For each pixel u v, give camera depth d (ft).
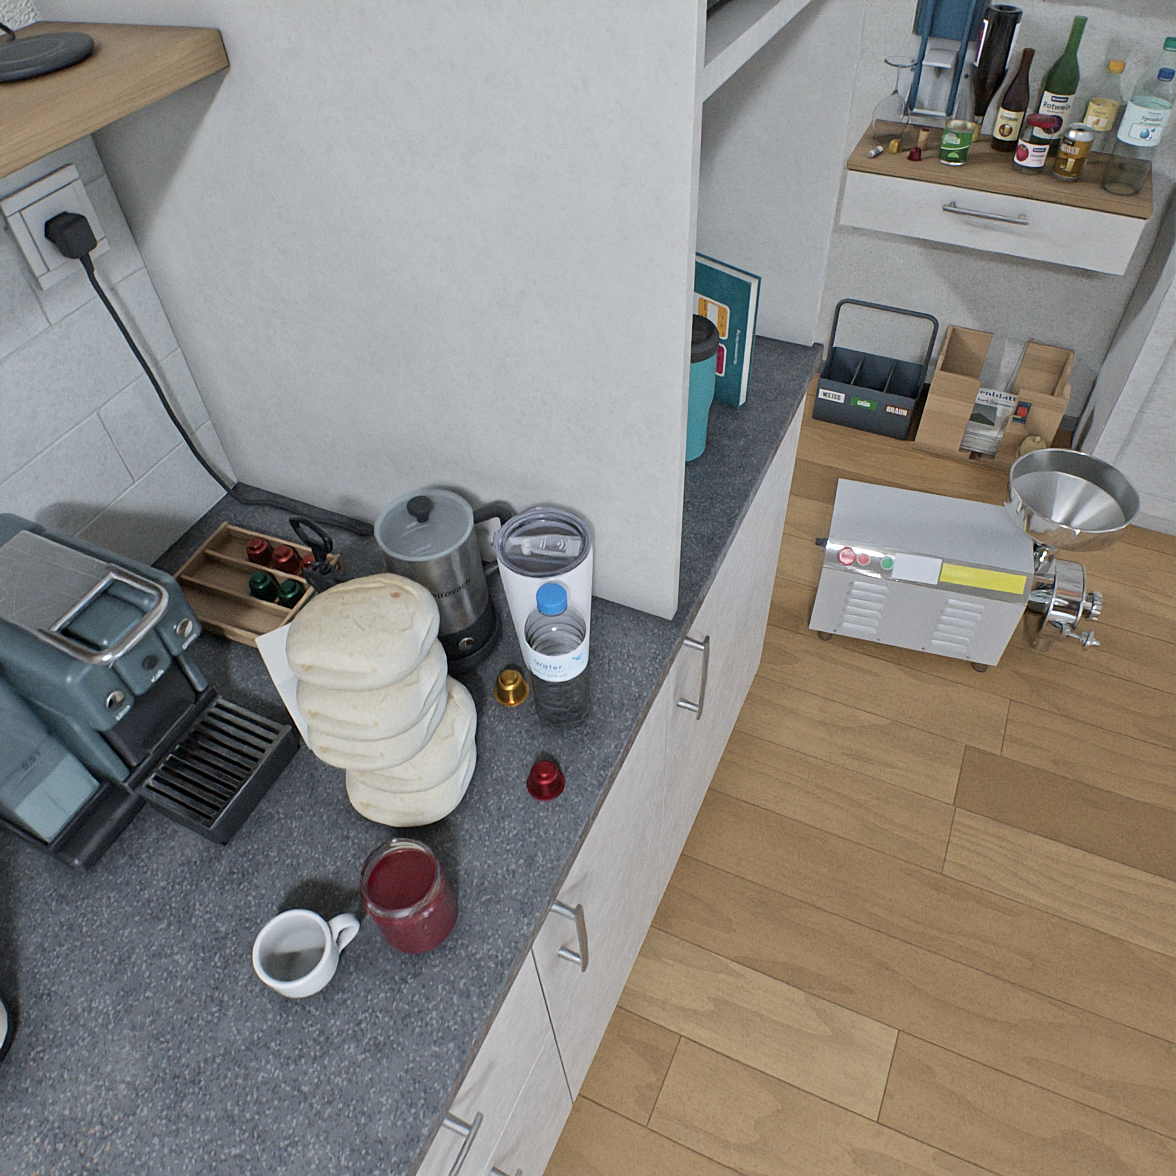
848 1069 4.704
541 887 2.439
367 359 2.807
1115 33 6.062
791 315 4.144
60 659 2.077
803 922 5.279
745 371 3.782
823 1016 4.902
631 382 2.408
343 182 2.344
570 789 2.646
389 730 2.198
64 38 2.056
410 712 2.221
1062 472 6.015
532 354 2.492
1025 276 7.584
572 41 1.817
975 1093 4.582
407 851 2.274
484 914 2.393
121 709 2.216
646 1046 4.839
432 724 2.389
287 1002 2.247
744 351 3.666
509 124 2.017
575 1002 3.544
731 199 3.867
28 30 2.290
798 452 8.305
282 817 2.618
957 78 6.601
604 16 1.752
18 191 2.448
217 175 2.520
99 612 2.177
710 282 3.579
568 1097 4.134
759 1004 4.966
